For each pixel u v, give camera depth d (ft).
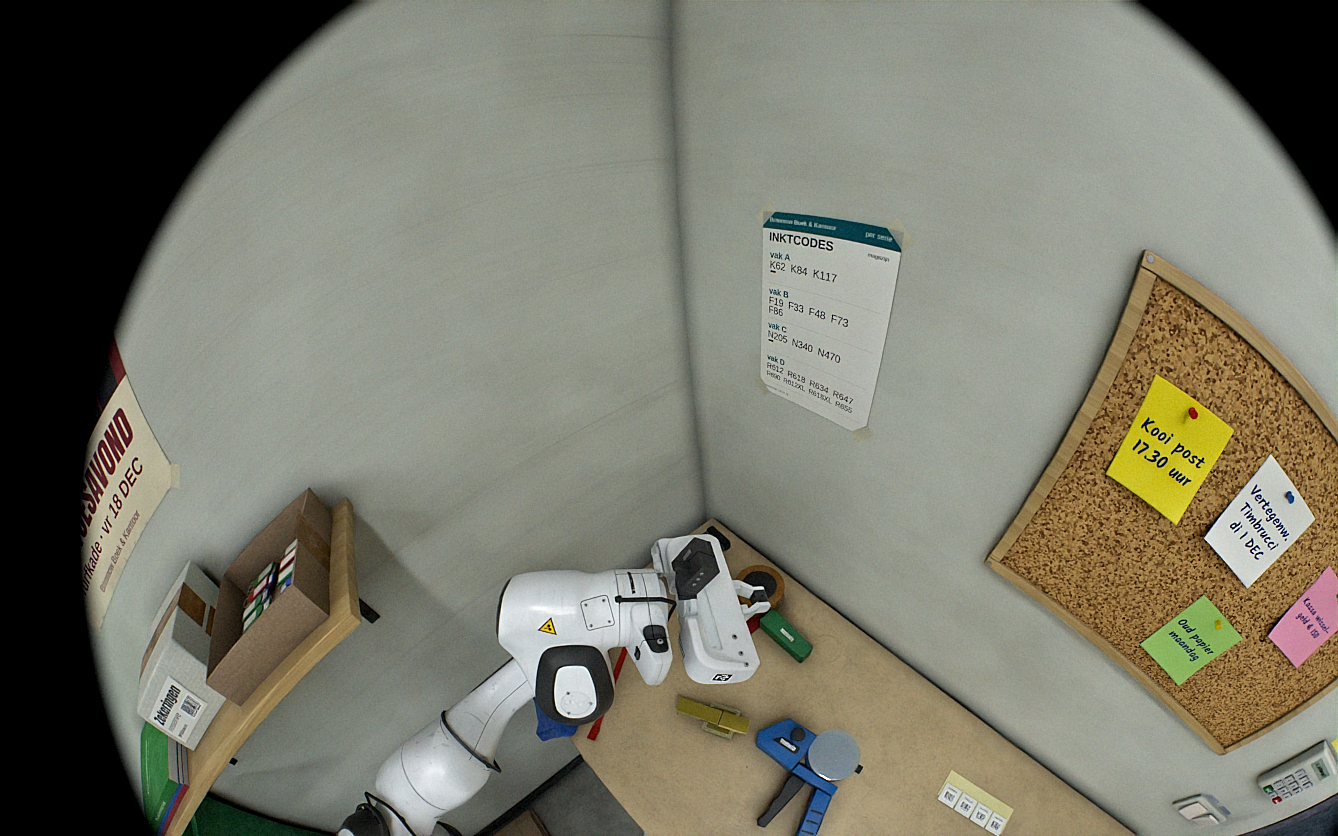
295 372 0.753
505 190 1.018
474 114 0.660
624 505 2.756
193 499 0.450
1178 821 1.030
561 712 1.172
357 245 0.699
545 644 1.151
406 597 1.702
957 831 1.765
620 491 2.650
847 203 1.117
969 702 2.299
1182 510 0.769
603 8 0.511
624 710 2.362
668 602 1.315
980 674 2.078
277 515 0.861
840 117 0.857
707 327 2.118
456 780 1.034
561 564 2.583
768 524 2.923
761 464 2.552
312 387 0.852
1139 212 0.443
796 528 2.686
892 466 1.785
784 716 2.353
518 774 3.550
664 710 2.374
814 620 2.808
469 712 1.263
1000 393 1.189
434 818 1.001
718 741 2.248
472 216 0.999
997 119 0.548
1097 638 1.275
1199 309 0.451
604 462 2.399
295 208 0.366
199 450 0.432
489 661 2.468
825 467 2.133
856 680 2.499
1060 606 1.387
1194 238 0.343
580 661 1.170
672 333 2.194
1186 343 0.544
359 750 1.688
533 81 0.692
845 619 2.808
